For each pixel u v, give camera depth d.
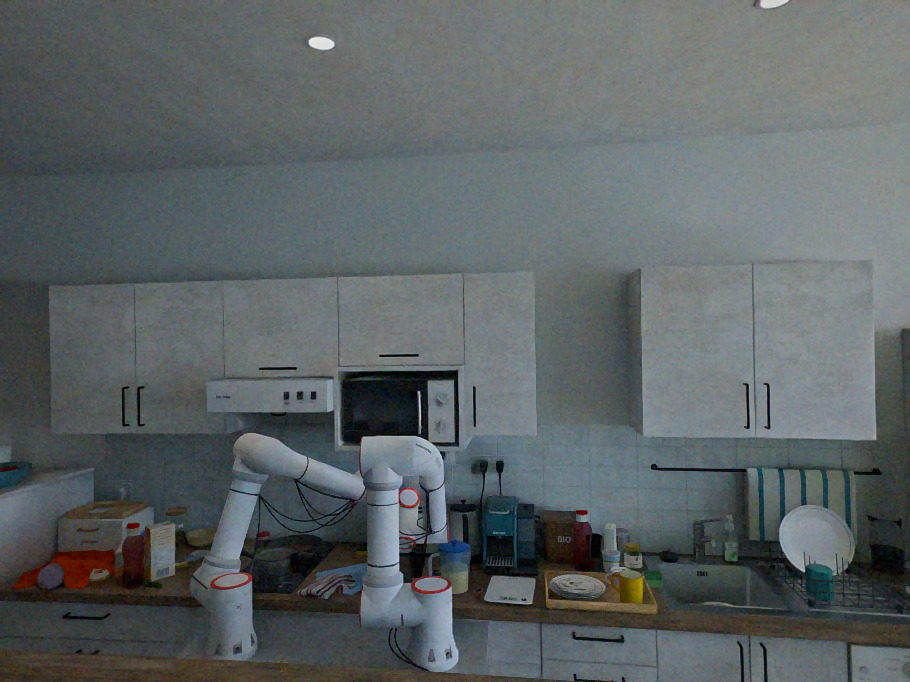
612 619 1.997
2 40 1.675
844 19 1.630
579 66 1.858
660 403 2.253
